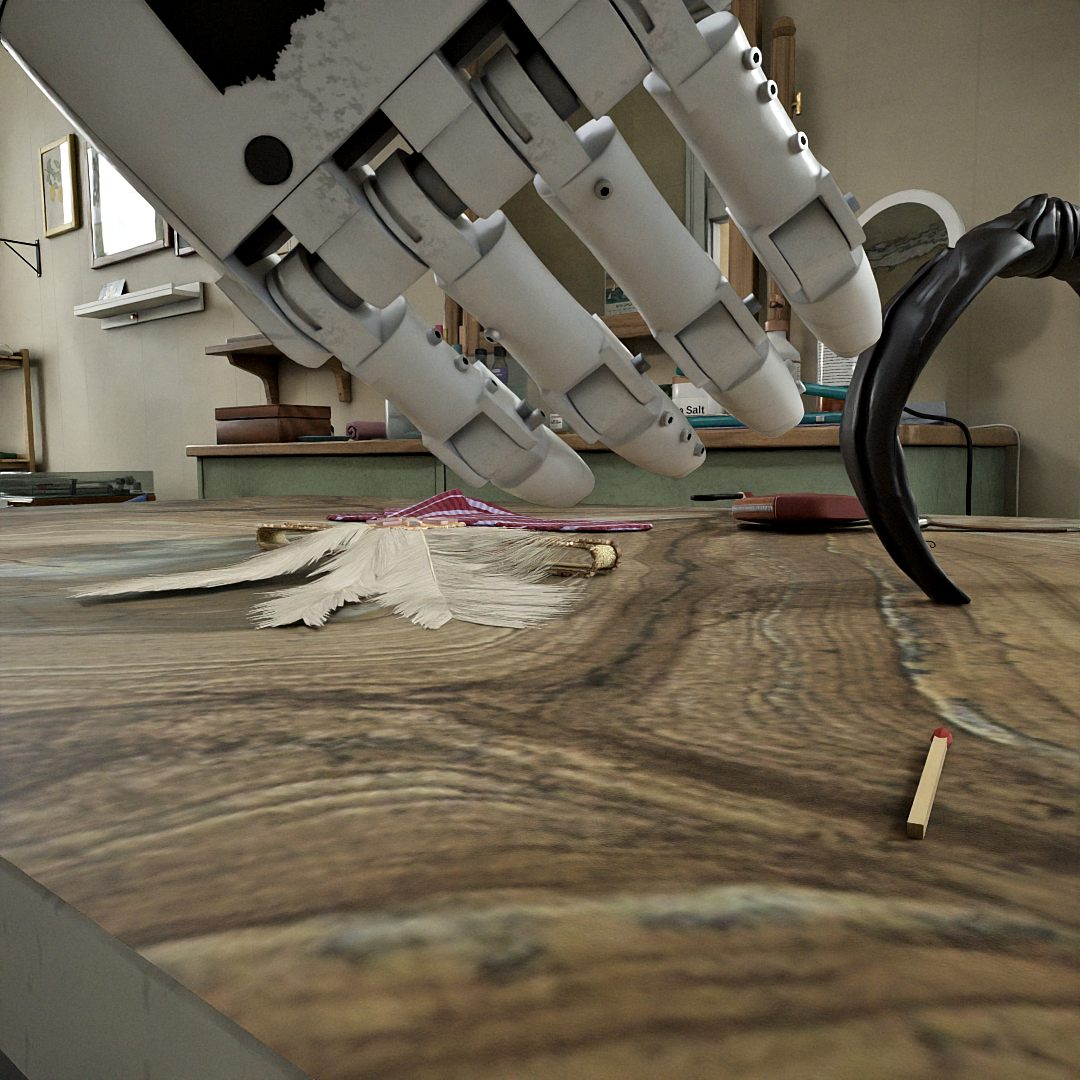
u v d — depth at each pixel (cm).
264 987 9.7
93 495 255.3
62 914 11.8
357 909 11.4
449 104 11.5
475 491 135.4
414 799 15.0
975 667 23.8
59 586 41.1
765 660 24.8
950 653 25.5
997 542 56.5
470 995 9.5
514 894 11.7
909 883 11.9
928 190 137.1
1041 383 129.5
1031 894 11.6
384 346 13.7
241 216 12.1
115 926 11.1
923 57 136.3
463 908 11.4
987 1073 8.3
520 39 12.6
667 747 17.5
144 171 11.9
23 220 333.4
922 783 14.8
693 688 21.9
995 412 133.5
